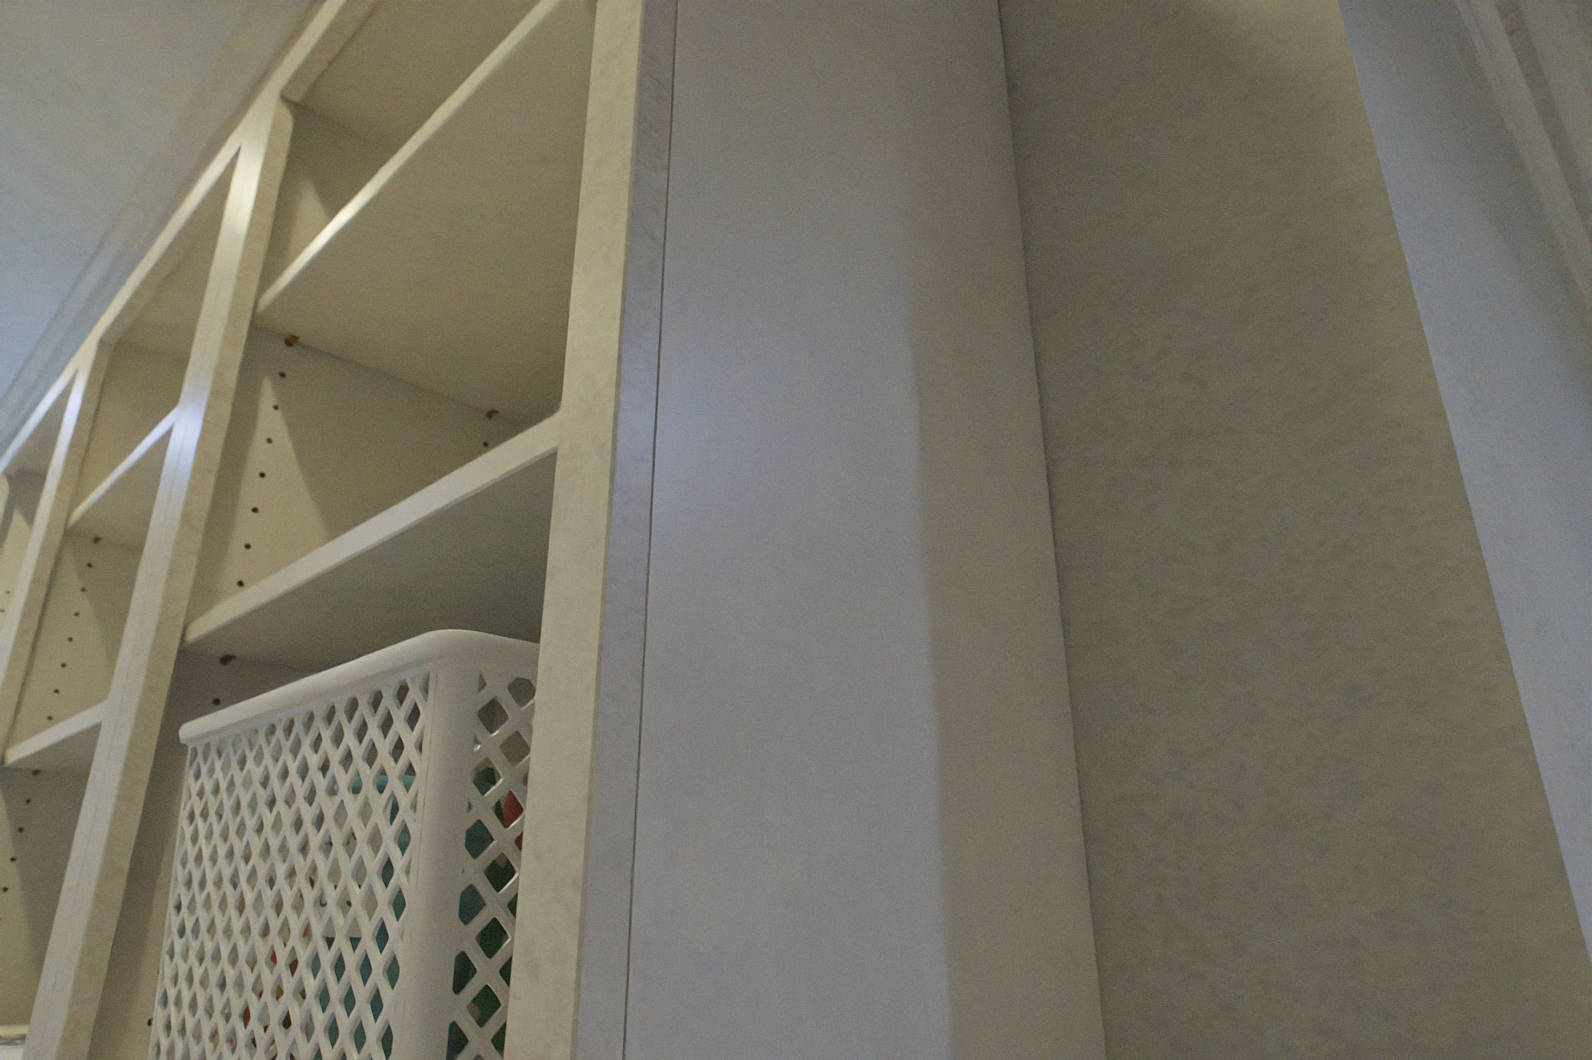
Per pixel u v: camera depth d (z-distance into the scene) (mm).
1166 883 492
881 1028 386
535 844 334
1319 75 545
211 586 808
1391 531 462
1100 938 508
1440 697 432
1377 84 579
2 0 1345
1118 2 657
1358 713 453
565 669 349
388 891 408
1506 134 1250
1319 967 438
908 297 538
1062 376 612
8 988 1123
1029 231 660
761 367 435
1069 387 607
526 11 875
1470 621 432
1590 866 428
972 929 441
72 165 1642
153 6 1354
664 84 437
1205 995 467
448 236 766
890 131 570
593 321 398
